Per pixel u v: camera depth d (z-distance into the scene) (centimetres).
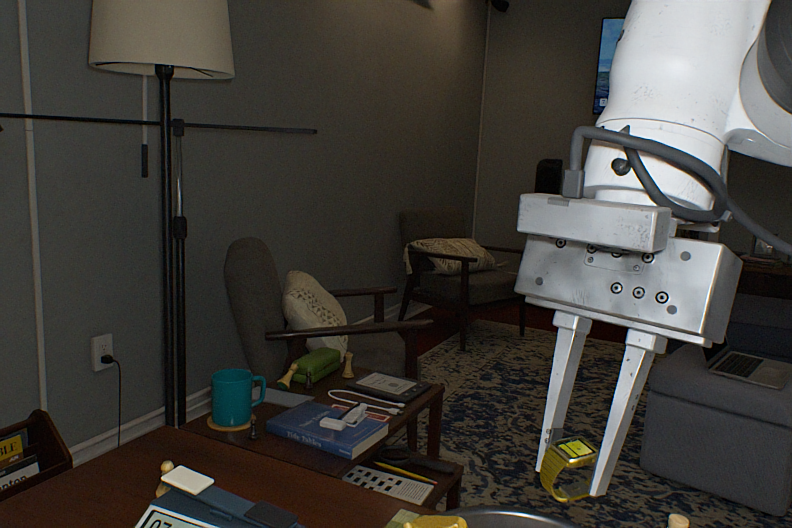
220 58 136.1
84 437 215.3
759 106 40.5
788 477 203.8
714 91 42.3
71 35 193.4
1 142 178.8
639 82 43.4
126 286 222.9
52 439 178.6
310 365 157.5
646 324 42.9
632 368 42.8
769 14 35.4
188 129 239.5
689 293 40.0
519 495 215.4
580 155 40.1
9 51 177.8
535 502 211.5
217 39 135.2
